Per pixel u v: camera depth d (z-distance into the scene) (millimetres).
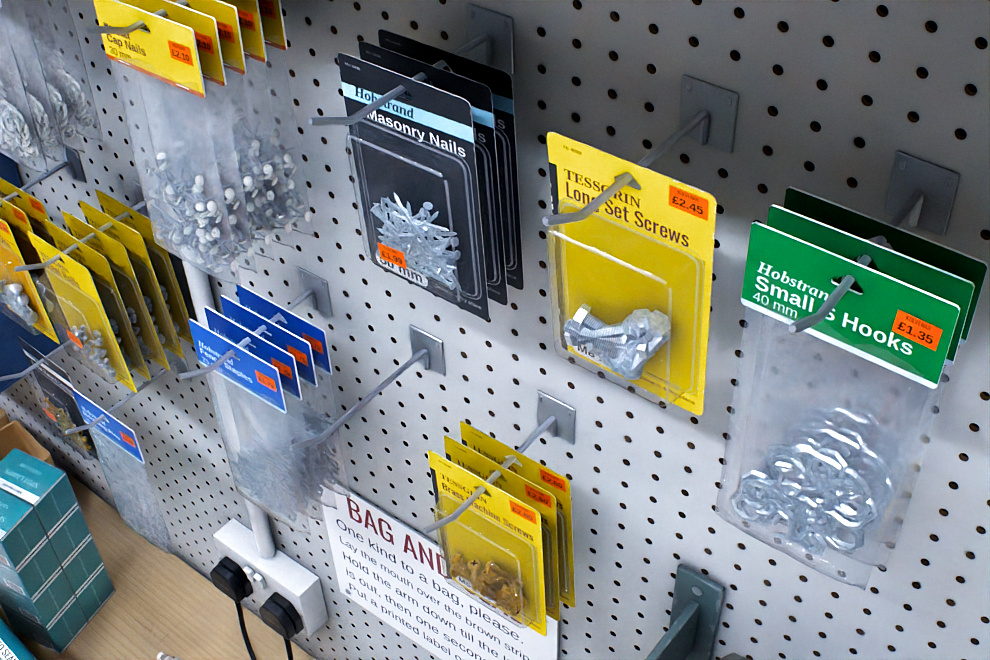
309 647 1510
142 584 1597
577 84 688
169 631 1538
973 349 611
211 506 1446
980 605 709
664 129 665
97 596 1552
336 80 827
